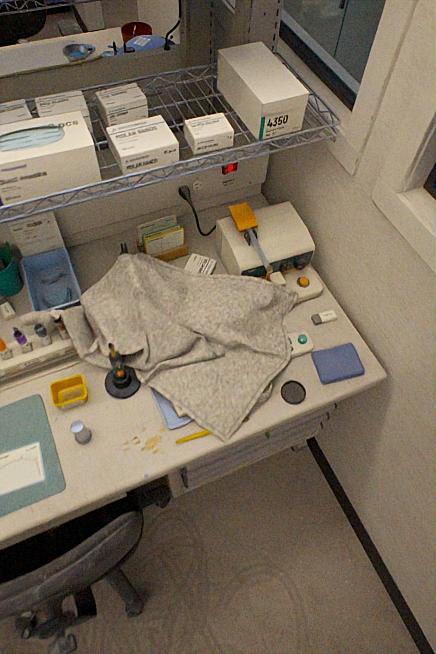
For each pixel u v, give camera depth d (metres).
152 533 1.661
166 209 1.297
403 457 1.214
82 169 0.786
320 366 1.083
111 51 1.765
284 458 1.825
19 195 0.781
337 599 1.573
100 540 0.880
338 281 1.229
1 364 0.986
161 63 1.406
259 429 1.015
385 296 1.058
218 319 1.067
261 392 1.013
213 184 1.277
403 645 1.511
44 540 1.195
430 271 0.896
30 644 1.473
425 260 0.882
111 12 3.681
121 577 1.479
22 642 1.475
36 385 1.047
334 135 0.940
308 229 1.288
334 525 1.699
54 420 1.005
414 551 1.326
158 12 1.841
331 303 1.202
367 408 1.308
